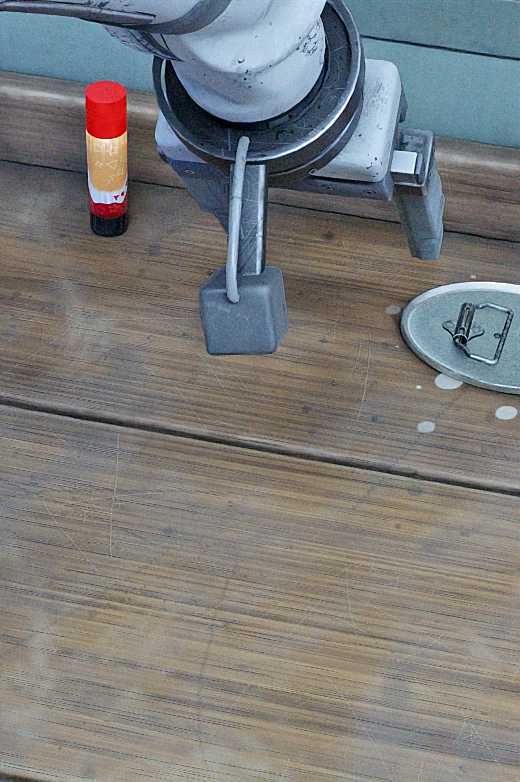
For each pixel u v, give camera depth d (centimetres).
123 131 80.5
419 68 82.1
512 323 80.5
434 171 60.1
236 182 49.9
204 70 47.9
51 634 65.1
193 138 51.4
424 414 75.7
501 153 83.3
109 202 83.0
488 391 77.1
